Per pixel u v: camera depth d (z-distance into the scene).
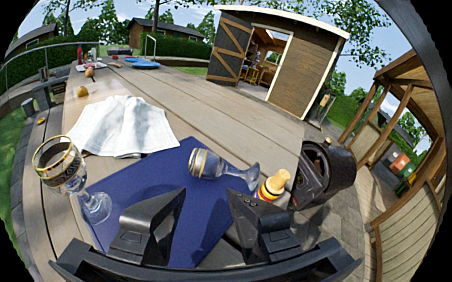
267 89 5.606
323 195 0.849
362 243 0.730
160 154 0.225
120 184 0.157
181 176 0.202
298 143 0.408
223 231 0.149
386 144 1.749
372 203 1.246
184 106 0.408
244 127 0.393
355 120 2.371
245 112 0.493
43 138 0.384
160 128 0.284
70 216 0.245
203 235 0.140
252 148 0.317
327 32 1.993
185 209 0.161
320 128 3.339
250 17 2.843
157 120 0.299
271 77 5.858
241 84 4.799
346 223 0.941
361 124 2.322
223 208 0.177
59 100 1.241
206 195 0.187
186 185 0.192
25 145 0.525
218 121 0.382
